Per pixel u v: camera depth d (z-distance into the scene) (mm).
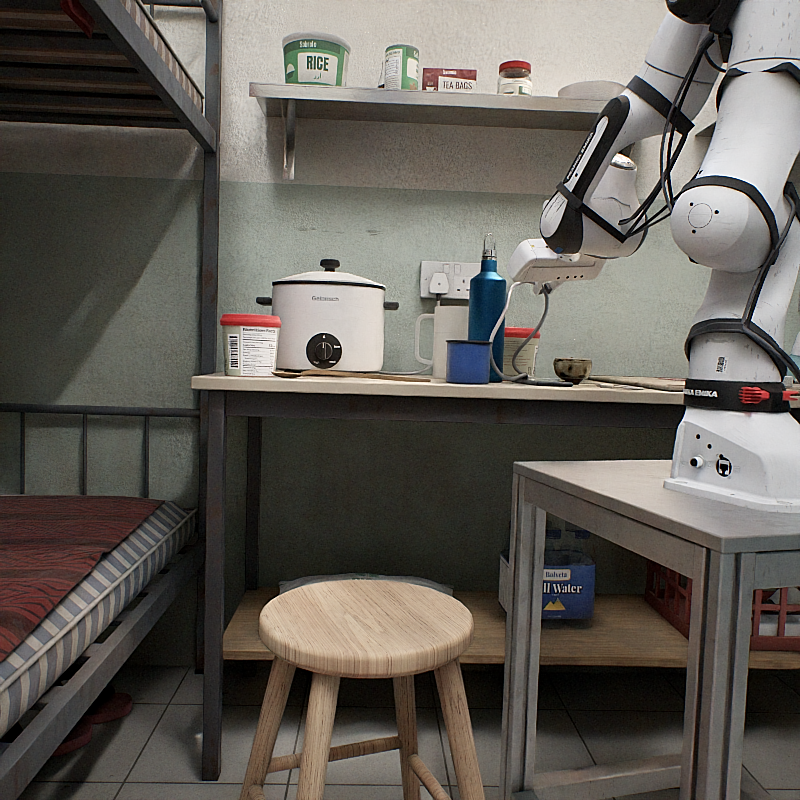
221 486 1332
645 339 1843
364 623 978
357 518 1846
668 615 1662
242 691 1728
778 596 1718
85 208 1771
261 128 1774
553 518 1865
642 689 1809
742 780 1186
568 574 1587
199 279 1792
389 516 1849
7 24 1160
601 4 1784
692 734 733
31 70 1329
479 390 1313
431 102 1569
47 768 1393
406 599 1075
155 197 1775
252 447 1764
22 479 1774
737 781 721
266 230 1790
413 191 1797
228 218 1785
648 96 1097
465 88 1643
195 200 1779
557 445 1852
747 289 953
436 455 1843
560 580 1584
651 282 1834
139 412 1768
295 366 1484
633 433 1858
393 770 1425
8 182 1760
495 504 1857
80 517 1440
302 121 1776
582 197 1183
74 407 1763
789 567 722
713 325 920
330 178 1788
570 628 1605
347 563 1853
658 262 1831
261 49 1762
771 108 876
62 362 1793
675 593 1631
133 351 1798
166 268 1788
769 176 866
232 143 1774
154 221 1779
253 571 1784
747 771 1463
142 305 1791
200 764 1423
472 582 1868
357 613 1015
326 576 1656
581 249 1237
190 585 1842
